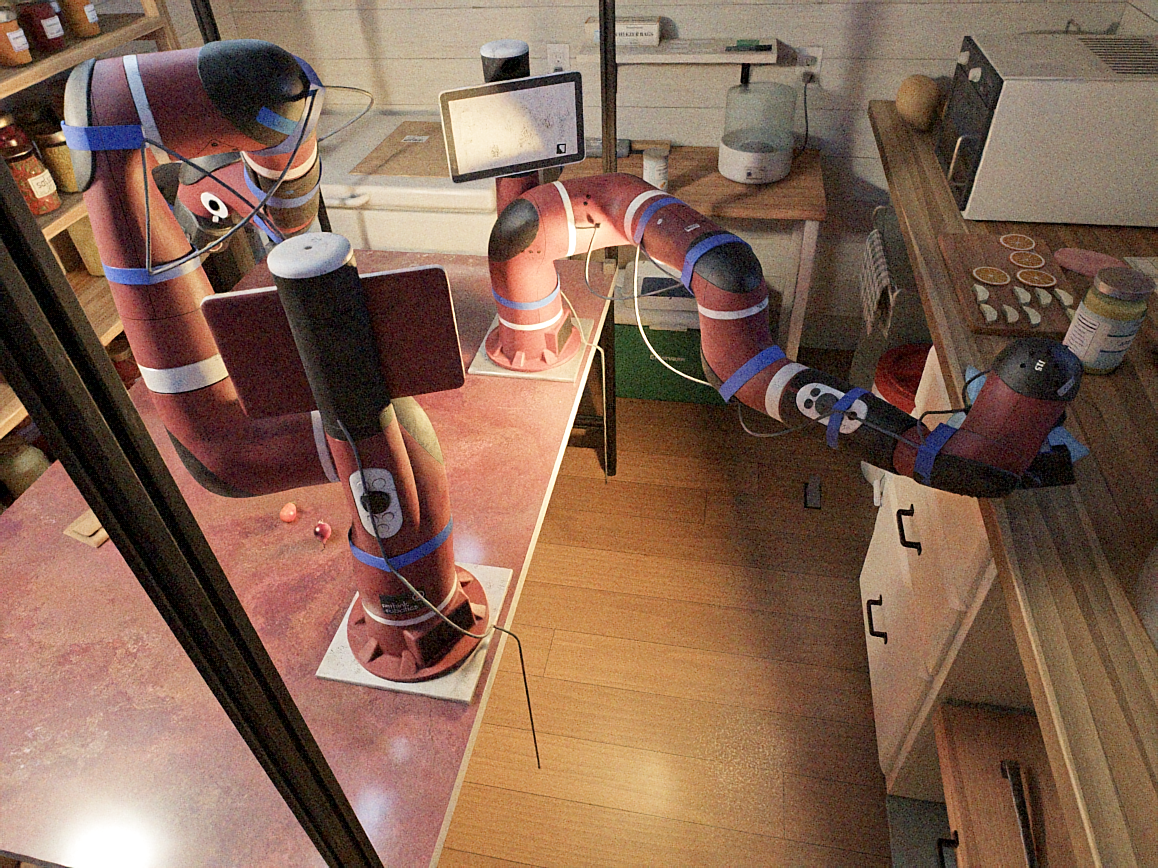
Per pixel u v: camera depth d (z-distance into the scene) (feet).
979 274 4.740
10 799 3.188
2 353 1.056
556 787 5.465
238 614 1.546
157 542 1.298
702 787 5.409
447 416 4.974
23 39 4.838
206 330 2.834
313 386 2.690
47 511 4.499
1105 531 3.235
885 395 6.851
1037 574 3.087
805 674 6.035
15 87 4.695
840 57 7.256
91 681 3.604
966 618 3.842
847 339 9.198
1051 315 4.386
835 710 5.792
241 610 1.555
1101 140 4.857
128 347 6.014
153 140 2.443
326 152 7.500
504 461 4.617
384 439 2.867
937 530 4.279
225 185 2.520
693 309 8.062
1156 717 2.607
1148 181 4.955
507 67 4.410
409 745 3.282
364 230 7.096
